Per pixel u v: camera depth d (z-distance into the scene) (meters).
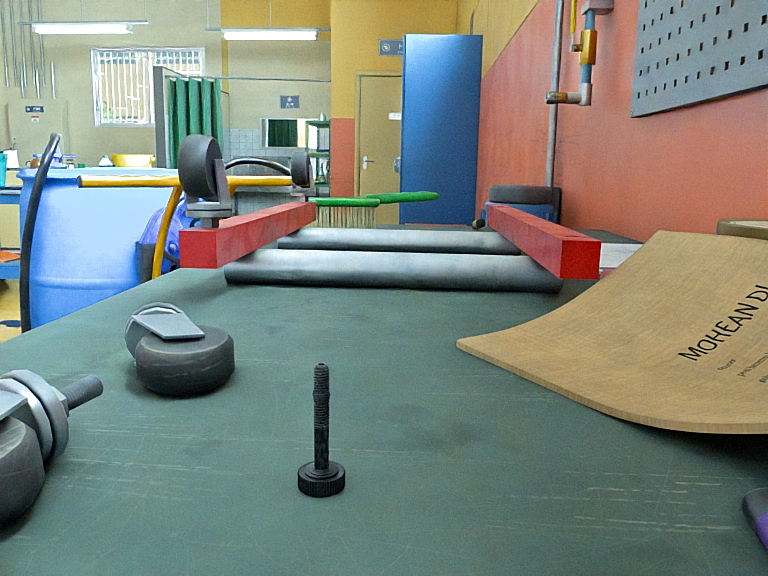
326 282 0.586
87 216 1.334
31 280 1.396
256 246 0.591
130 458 0.235
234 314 0.471
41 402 0.216
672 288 0.408
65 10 8.757
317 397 0.209
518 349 0.378
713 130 0.797
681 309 0.387
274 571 0.170
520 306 0.520
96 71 8.954
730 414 0.254
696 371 0.328
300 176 0.865
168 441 0.250
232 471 0.227
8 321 3.472
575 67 1.520
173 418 0.274
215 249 0.470
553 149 1.658
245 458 0.237
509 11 2.684
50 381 0.316
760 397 0.288
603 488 0.219
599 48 1.318
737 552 0.181
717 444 0.256
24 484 0.184
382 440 0.256
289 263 0.580
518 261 0.573
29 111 8.889
